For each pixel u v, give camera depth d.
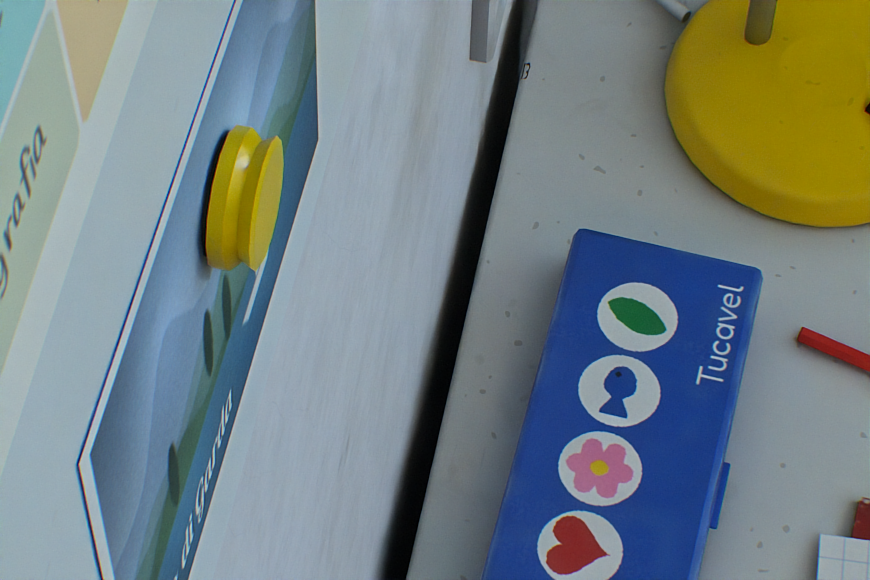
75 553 0.323
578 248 0.929
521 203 0.976
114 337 0.324
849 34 0.999
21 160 0.258
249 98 0.392
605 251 0.929
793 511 0.901
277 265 0.454
